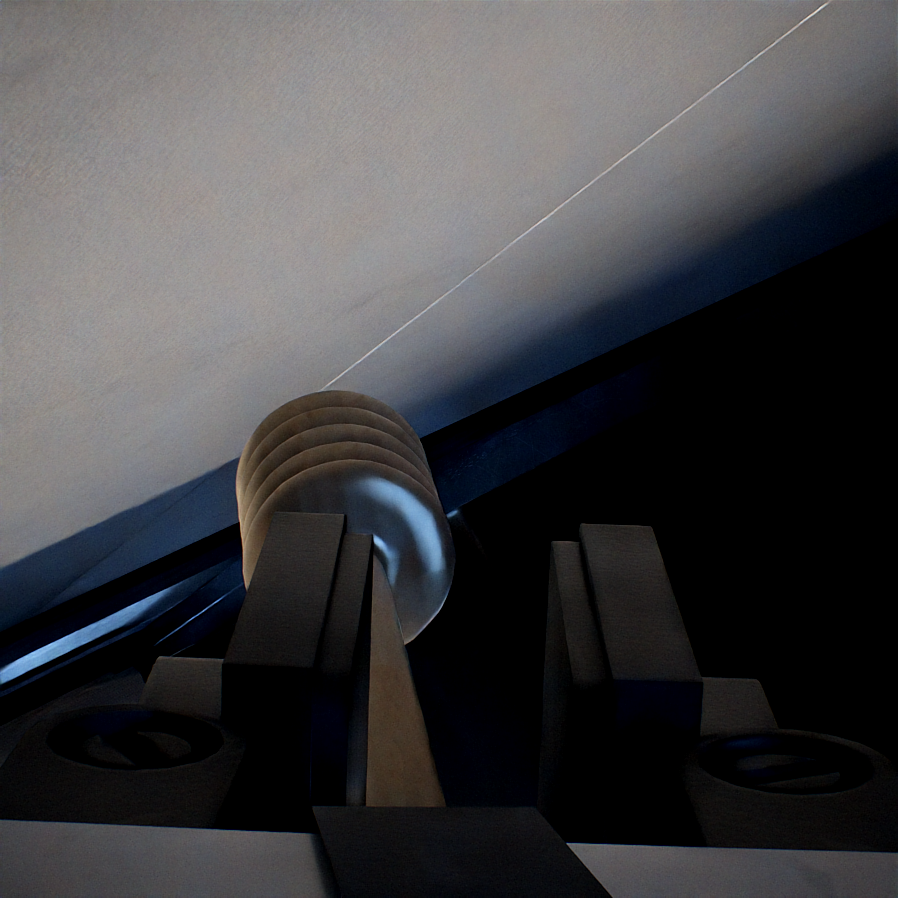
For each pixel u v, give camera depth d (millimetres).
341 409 234
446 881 80
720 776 126
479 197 454
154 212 326
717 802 116
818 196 801
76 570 644
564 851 86
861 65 566
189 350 436
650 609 142
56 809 111
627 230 615
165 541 695
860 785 119
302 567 148
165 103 280
